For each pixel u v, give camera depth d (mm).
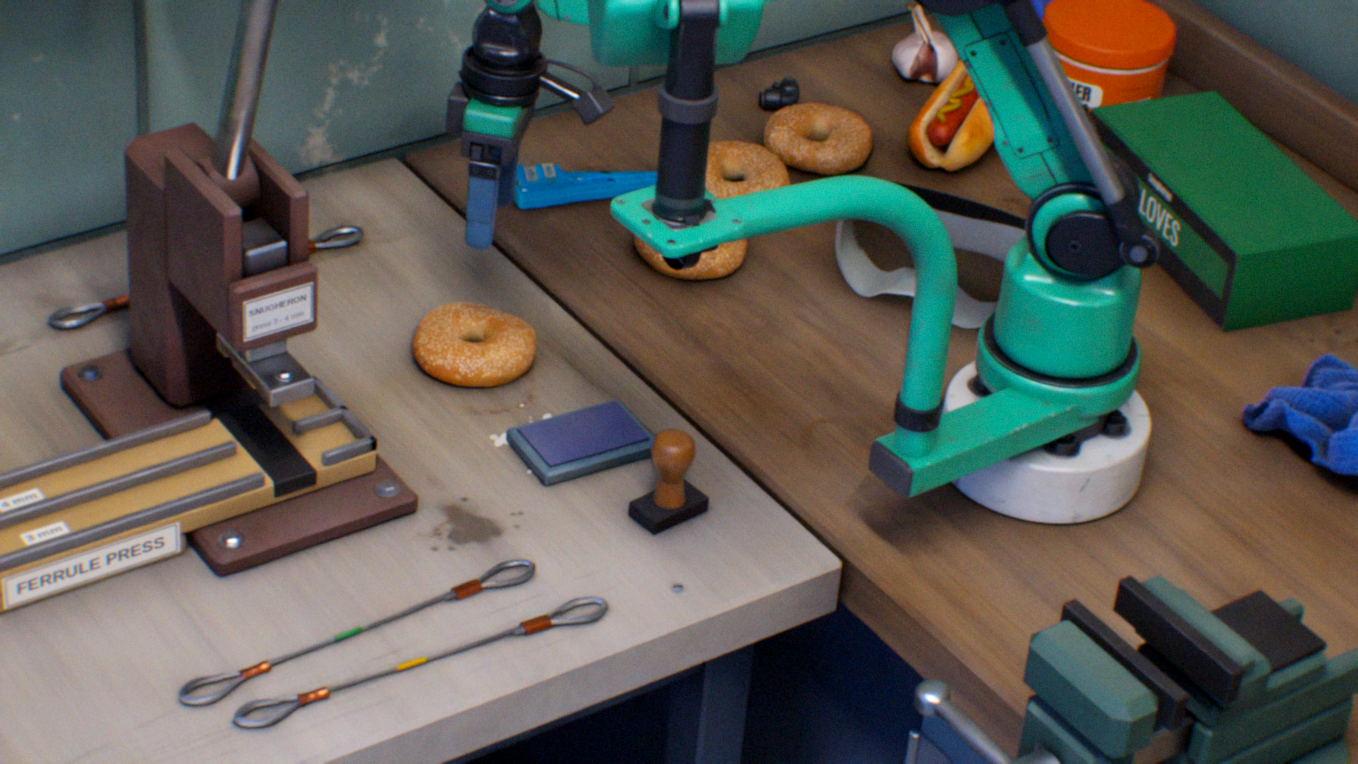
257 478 1845
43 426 1946
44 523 1803
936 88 2359
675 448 1872
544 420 1975
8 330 2038
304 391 1834
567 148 2306
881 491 1953
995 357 1912
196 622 1787
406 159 2281
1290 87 2371
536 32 1906
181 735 1699
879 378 2066
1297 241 2132
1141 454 1942
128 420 1932
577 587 1844
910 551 1900
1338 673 1698
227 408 1951
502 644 1792
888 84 2435
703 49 1571
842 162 2286
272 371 1836
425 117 2283
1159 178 2198
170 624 1783
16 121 2058
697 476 1953
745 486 1947
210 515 1838
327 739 1707
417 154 2282
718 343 2089
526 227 2202
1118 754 1581
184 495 1838
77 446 1930
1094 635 1620
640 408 2014
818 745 2092
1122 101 2375
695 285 2151
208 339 1920
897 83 2438
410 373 2030
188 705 1722
